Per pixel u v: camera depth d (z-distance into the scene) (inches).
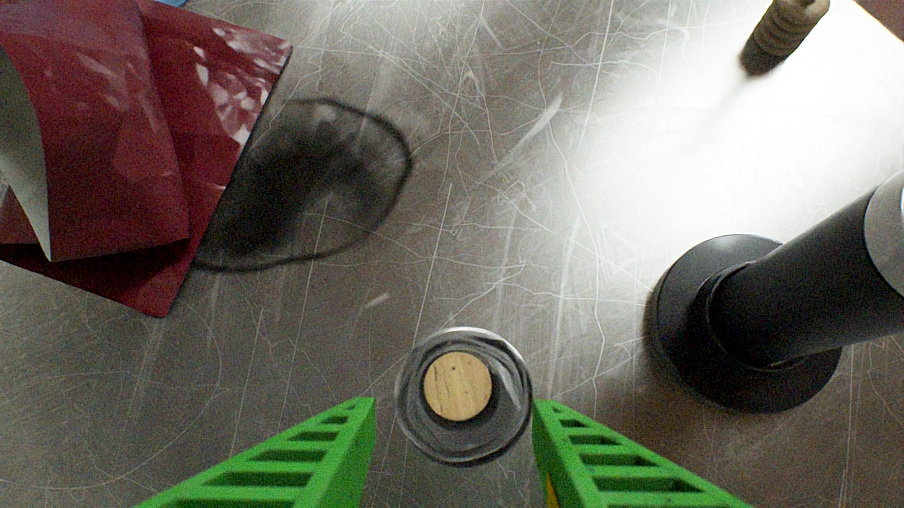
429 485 9.25
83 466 9.57
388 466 9.35
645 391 9.44
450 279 10.04
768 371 8.59
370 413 5.14
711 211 10.11
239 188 10.58
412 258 10.16
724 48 10.84
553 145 10.54
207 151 10.62
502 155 10.54
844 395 9.28
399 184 10.45
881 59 10.64
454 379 5.71
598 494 3.38
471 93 10.87
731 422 9.26
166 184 9.67
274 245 10.29
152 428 9.67
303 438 4.47
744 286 7.88
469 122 10.73
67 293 10.30
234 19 11.50
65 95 8.50
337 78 11.07
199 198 10.47
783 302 6.89
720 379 9.07
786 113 10.47
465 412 5.63
